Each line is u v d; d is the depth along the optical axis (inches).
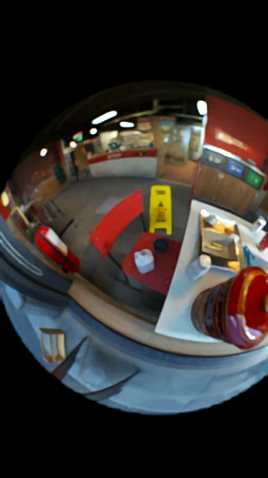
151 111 73.03
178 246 29.39
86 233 54.55
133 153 76.66
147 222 59.37
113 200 73.10
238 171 44.43
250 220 68.76
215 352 10.59
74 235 53.73
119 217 20.00
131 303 35.92
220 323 4.82
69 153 71.91
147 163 84.27
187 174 114.11
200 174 60.17
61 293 13.03
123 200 18.67
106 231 17.26
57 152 59.72
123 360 21.50
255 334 2.68
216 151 40.63
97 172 105.14
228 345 10.93
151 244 29.53
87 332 26.12
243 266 13.37
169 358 10.32
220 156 42.71
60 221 62.76
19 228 5.68
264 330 2.55
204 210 20.04
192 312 10.03
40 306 15.72
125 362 21.01
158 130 56.01
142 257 20.39
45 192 79.14
